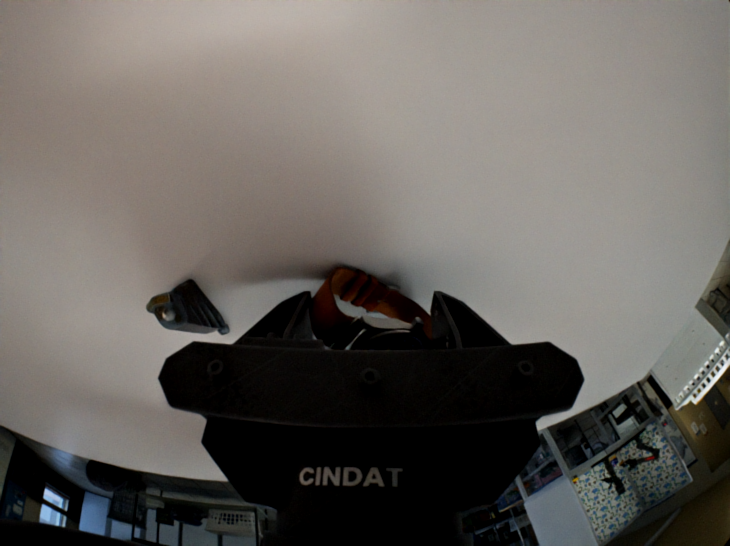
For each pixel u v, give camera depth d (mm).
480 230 160
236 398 64
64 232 113
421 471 66
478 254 169
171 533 3067
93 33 66
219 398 63
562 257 185
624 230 183
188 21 79
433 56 106
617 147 140
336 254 154
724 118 127
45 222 106
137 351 169
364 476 63
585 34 98
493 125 127
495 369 67
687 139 140
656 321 307
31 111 72
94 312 146
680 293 287
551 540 1765
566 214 164
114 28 69
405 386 66
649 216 181
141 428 229
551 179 148
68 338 153
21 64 55
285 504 65
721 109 121
